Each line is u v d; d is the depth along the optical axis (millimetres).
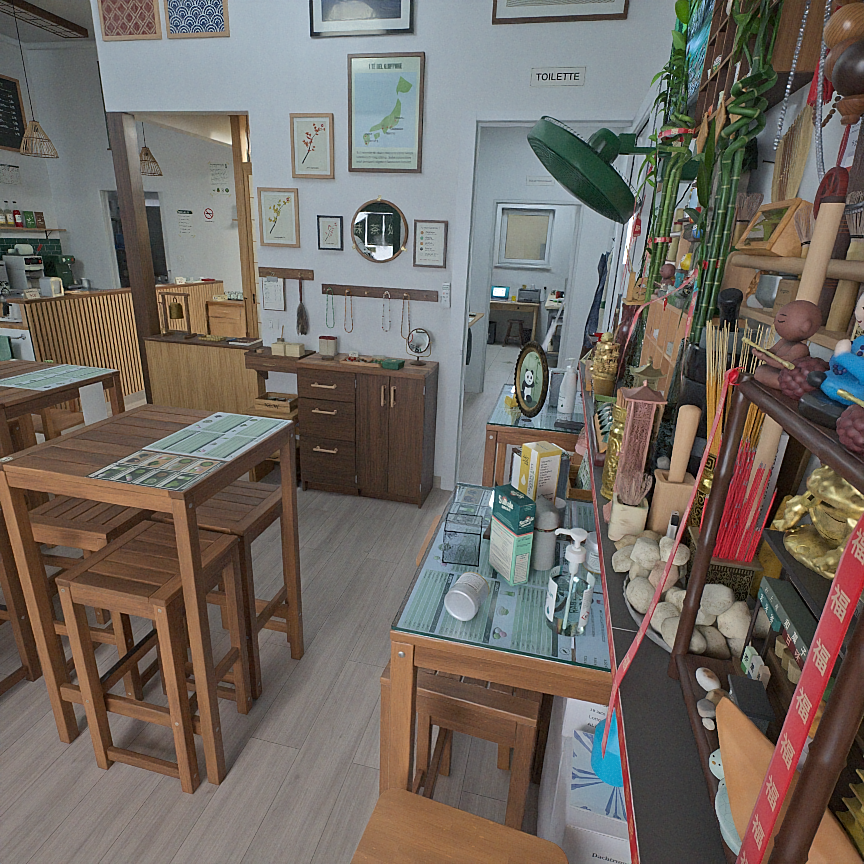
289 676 2194
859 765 504
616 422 1066
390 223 3404
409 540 3221
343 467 3619
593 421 1498
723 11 1392
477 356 6299
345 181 3398
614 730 1025
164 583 1543
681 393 978
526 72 2989
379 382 3365
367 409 3443
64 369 2517
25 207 6588
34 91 6520
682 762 549
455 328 3508
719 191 1006
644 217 2259
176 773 1715
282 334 3788
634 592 761
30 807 1660
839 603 301
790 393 459
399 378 3326
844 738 313
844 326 734
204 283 6383
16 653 2250
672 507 919
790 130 1101
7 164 6320
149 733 1920
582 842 981
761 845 357
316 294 3679
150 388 4238
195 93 3439
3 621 2135
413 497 3648
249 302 4891
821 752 323
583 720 1178
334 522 3387
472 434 5039
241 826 1633
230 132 4738
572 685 890
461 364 3580
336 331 3730
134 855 1545
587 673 870
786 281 848
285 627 2362
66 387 2279
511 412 2167
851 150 854
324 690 2134
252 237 4721
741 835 413
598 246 5635
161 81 3465
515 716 1163
